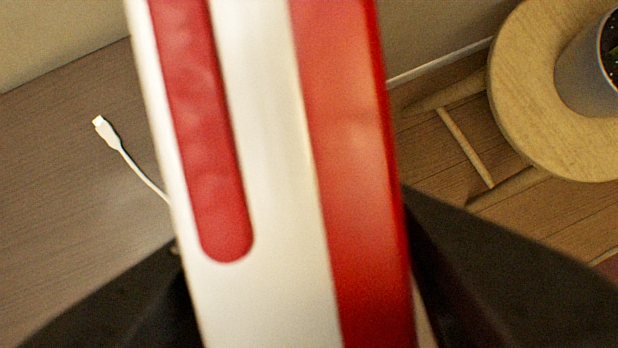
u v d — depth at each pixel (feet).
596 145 2.369
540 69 2.390
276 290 0.298
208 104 0.264
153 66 0.268
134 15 0.262
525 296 0.221
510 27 2.401
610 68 1.987
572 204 3.868
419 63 3.533
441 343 0.328
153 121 0.276
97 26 1.208
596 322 0.193
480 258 0.262
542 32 2.403
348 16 0.260
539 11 2.410
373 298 0.298
